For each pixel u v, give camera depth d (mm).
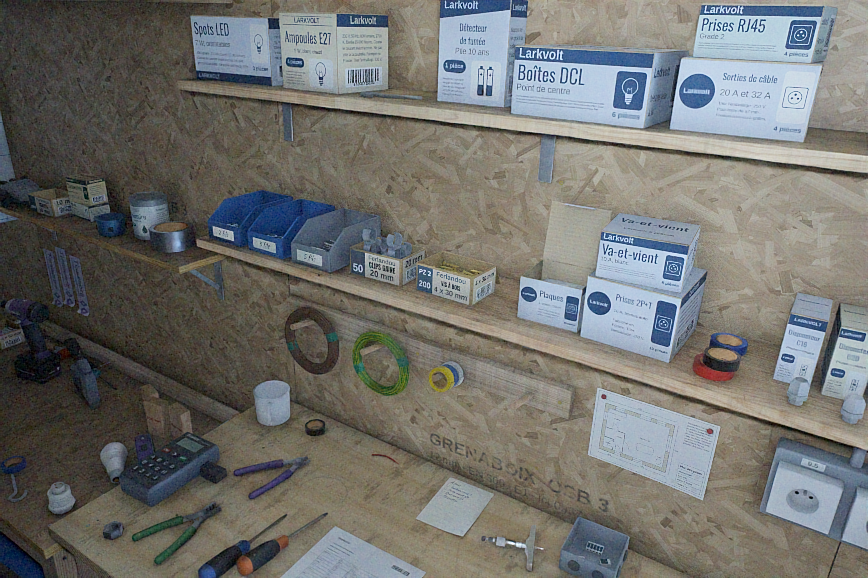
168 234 1548
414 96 1030
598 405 1174
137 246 1599
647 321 909
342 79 1071
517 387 1238
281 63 1171
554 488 1291
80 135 1843
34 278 2290
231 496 1329
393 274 1140
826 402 825
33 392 1869
